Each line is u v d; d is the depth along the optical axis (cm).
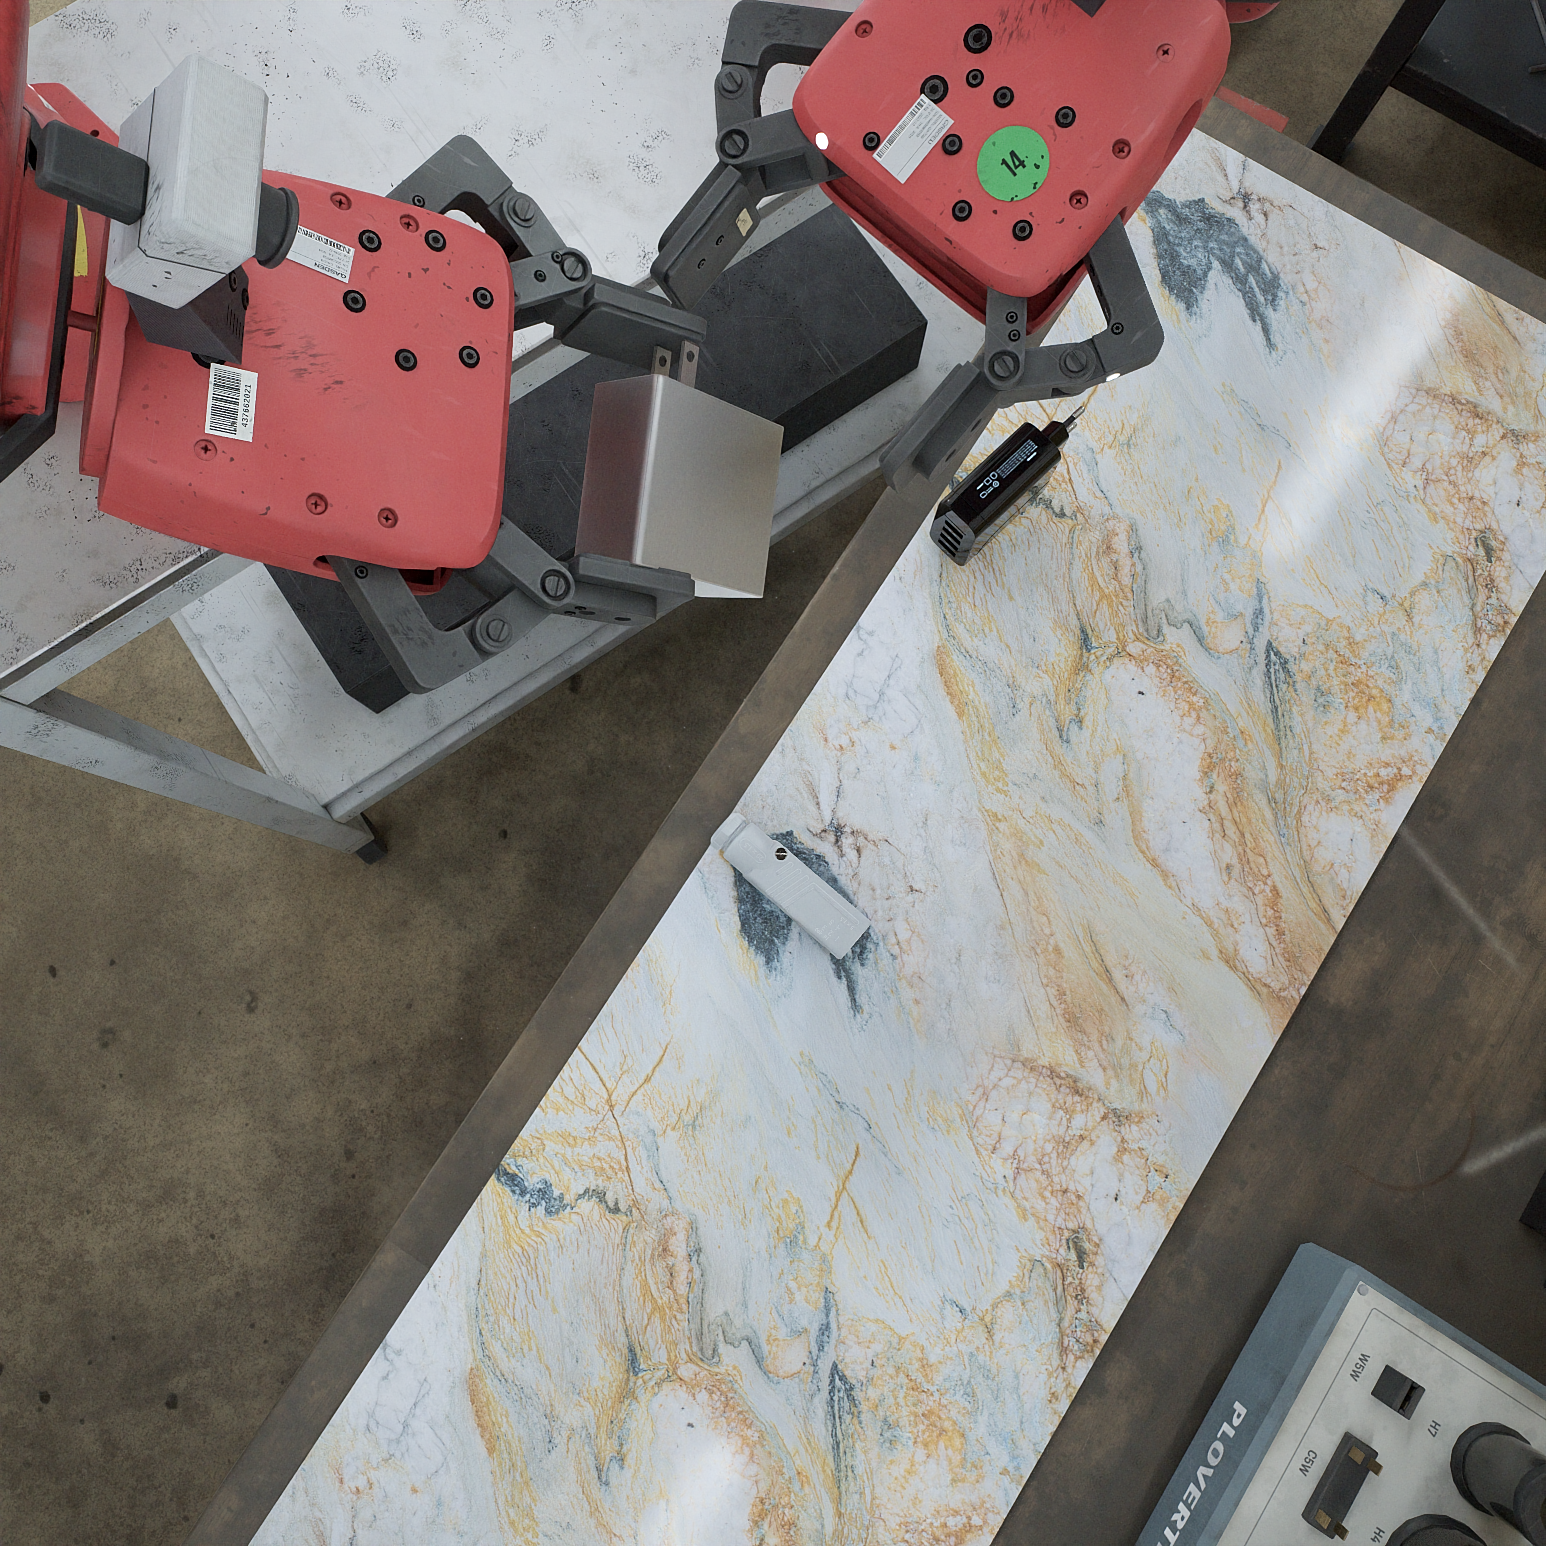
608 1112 66.8
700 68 82.4
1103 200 36.0
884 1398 64.4
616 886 155.2
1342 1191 66.3
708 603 161.2
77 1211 148.9
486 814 156.7
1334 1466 57.3
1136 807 69.5
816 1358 64.7
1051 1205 66.0
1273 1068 67.4
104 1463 144.3
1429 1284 65.5
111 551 77.0
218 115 23.9
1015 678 70.7
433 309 33.8
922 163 36.6
